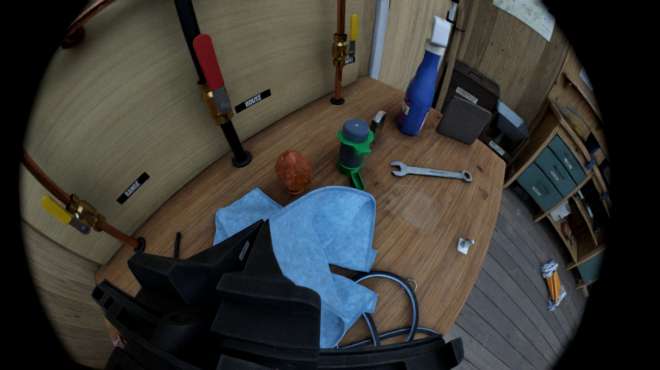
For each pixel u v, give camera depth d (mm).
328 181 276
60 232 93
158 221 245
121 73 104
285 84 303
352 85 429
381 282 200
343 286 182
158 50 124
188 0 87
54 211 60
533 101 779
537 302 598
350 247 212
